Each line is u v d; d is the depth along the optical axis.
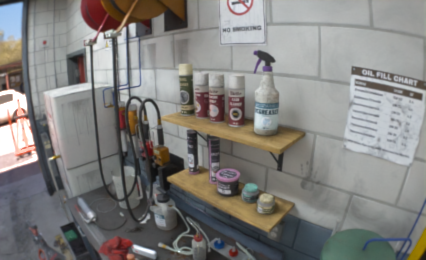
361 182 0.740
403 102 0.566
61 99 1.564
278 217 0.894
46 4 2.524
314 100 0.818
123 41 1.671
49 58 2.836
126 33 1.577
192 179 1.222
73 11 2.522
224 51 1.052
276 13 0.822
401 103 0.573
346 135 0.752
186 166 1.474
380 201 0.689
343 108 0.743
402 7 0.470
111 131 1.949
